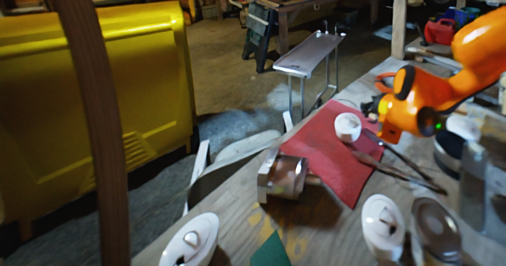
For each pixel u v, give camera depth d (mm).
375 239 672
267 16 3229
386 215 705
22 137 1641
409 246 719
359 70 3384
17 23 1710
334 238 729
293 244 721
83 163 1797
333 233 738
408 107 621
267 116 2543
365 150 972
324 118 1131
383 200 748
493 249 733
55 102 1664
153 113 1944
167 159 2173
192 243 677
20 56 1471
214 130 2414
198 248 672
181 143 2120
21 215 1722
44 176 1735
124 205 608
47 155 1714
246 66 3555
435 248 613
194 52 4086
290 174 791
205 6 5930
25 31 1576
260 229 754
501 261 715
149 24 1793
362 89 1345
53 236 1803
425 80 659
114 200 593
